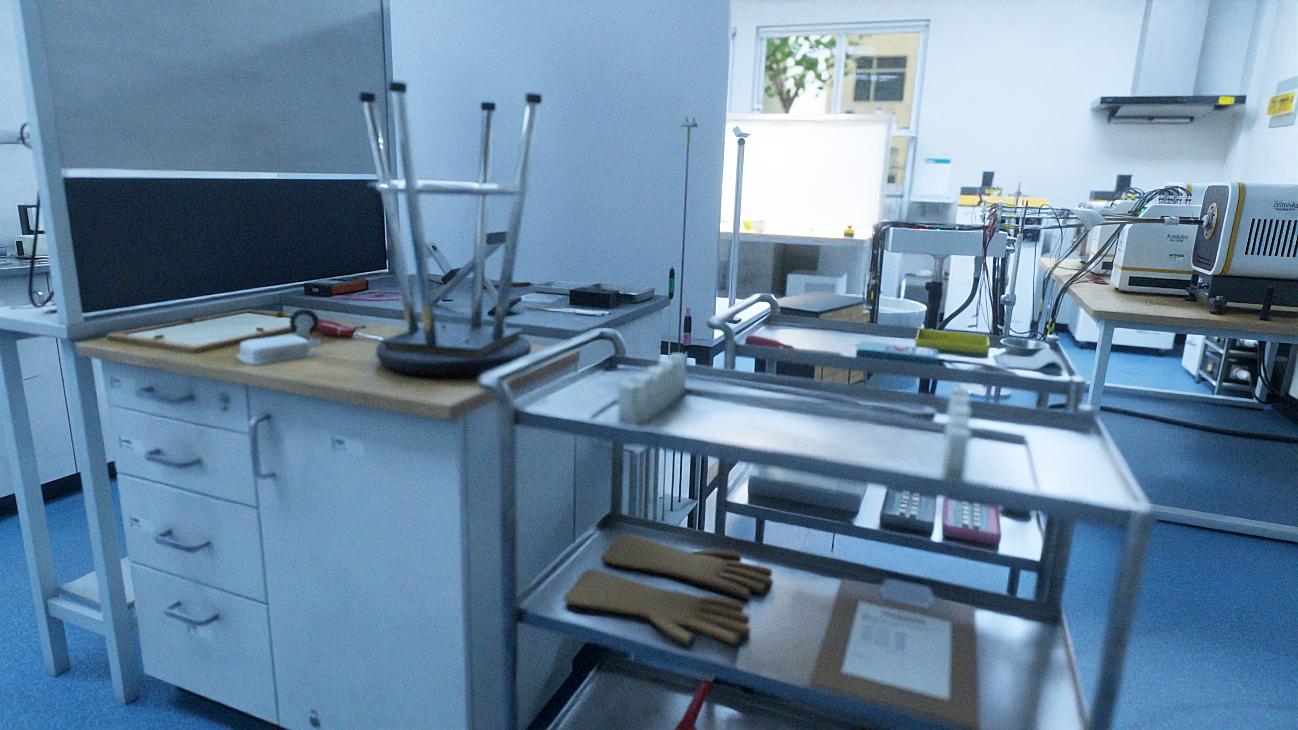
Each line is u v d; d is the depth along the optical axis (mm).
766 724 1507
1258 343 4492
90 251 1550
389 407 1212
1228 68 5699
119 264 1607
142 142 1597
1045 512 900
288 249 2010
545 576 1355
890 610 1295
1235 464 3469
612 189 2325
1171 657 2018
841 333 1810
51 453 2664
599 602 1269
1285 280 2676
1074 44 6033
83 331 1526
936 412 1277
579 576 1380
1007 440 1138
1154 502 3018
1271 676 1951
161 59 1613
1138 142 6006
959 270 5989
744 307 1775
